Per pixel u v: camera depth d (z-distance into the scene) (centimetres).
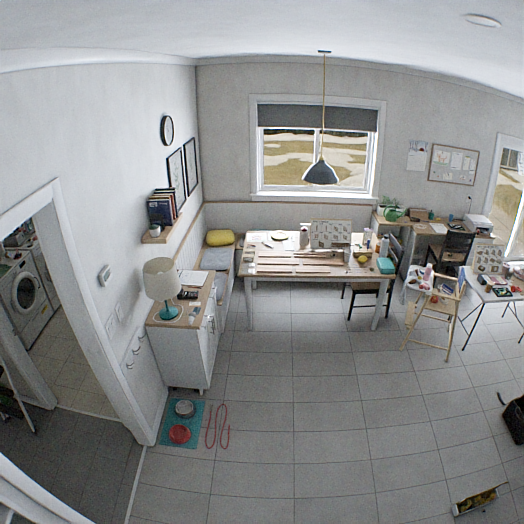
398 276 436.4
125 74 175.2
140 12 76.3
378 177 399.0
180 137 310.7
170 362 256.7
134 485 196.3
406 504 179.9
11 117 86.6
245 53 285.2
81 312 153.5
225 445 235.7
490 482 177.0
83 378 283.9
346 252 327.9
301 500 193.5
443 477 193.3
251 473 214.2
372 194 413.6
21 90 88.1
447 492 180.8
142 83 203.6
